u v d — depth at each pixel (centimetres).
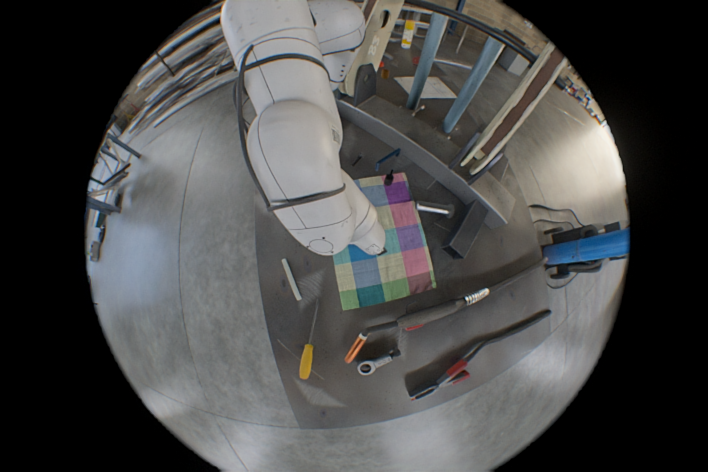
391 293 43.0
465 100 39.4
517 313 40.9
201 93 175.3
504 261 45.1
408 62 70.8
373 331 38.3
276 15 5.3
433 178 51.1
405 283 43.6
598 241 55.2
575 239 87.3
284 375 36.9
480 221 41.8
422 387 35.3
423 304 42.4
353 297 42.7
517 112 21.4
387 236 46.3
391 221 47.3
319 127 10.4
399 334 40.5
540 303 41.3
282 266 44.3
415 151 47.4
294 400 34.9
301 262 44.6
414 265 44.7
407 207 48.5
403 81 64.4
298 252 45.2
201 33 130.2
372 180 50.3
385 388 36.6
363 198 22.9
